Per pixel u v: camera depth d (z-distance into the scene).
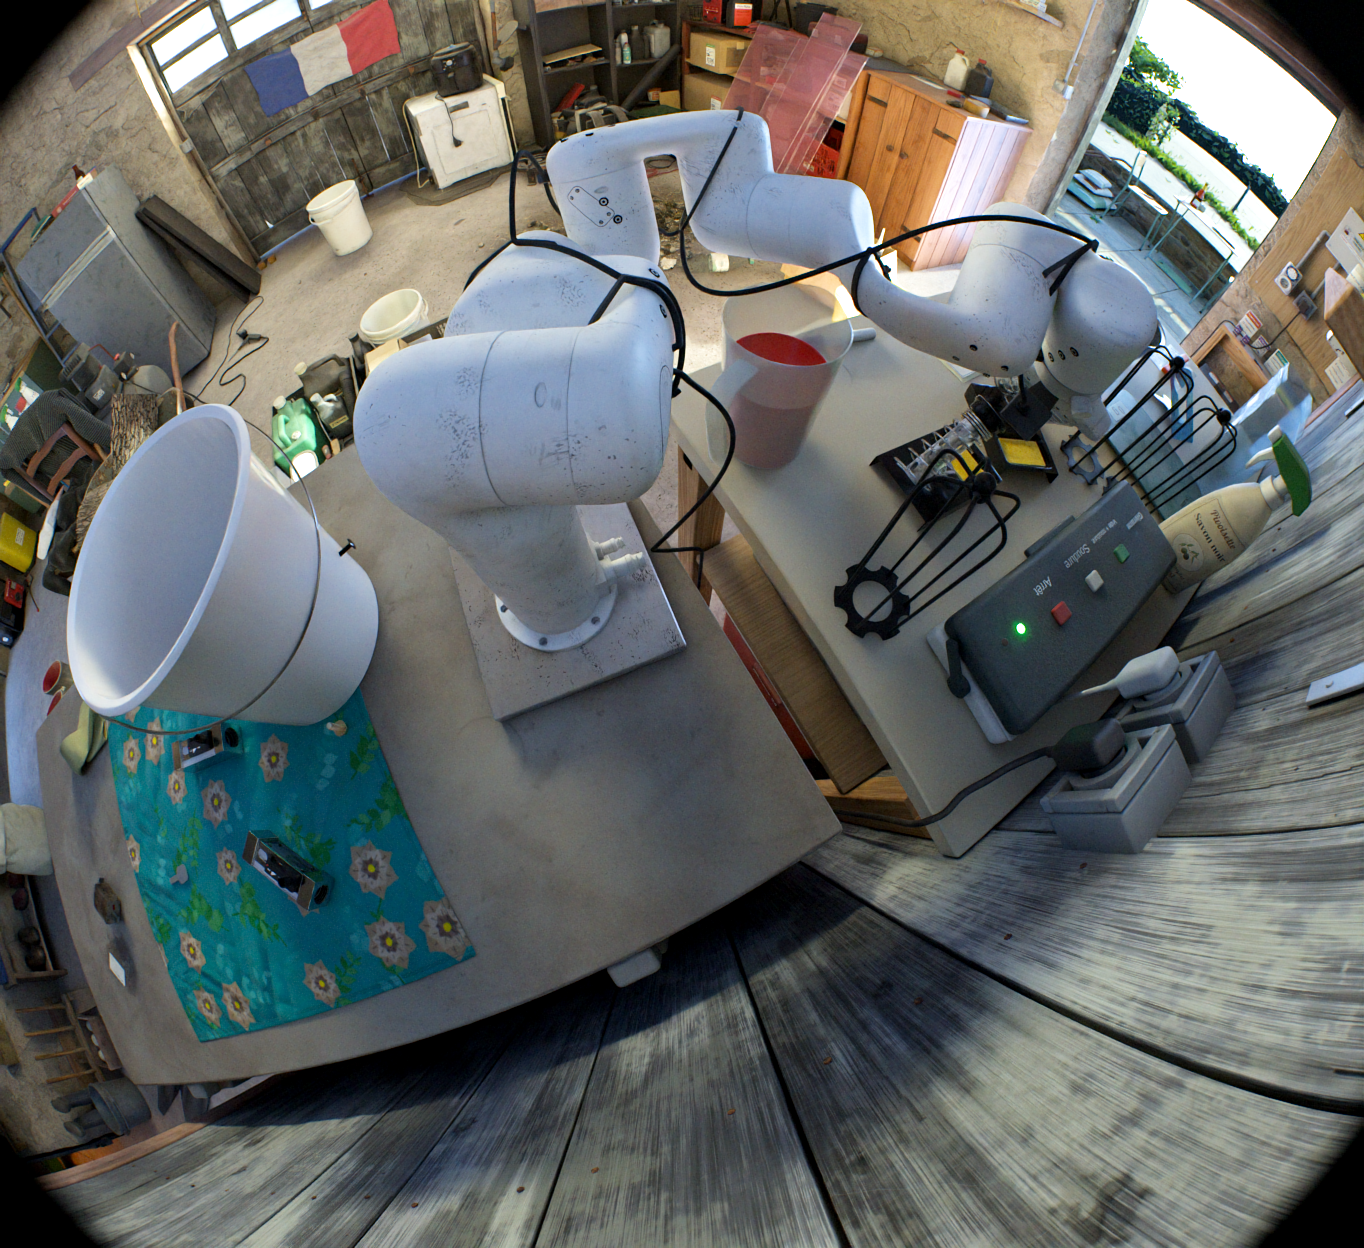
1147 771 0.234
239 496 0.269
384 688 0.496
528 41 1.602
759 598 0.830
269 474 0.341
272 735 0.475
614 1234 0.137
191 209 1.428
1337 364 0.562
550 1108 0.308
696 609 0.523
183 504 0.367
